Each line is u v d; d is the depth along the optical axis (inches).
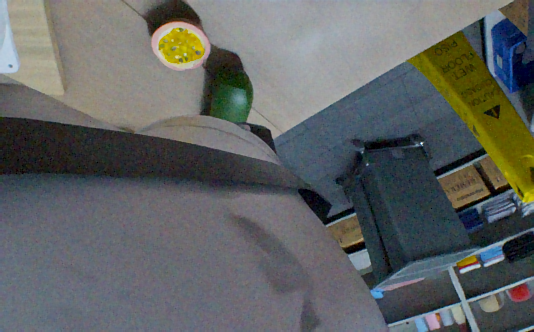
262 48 12.23
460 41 41.31
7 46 8.53
